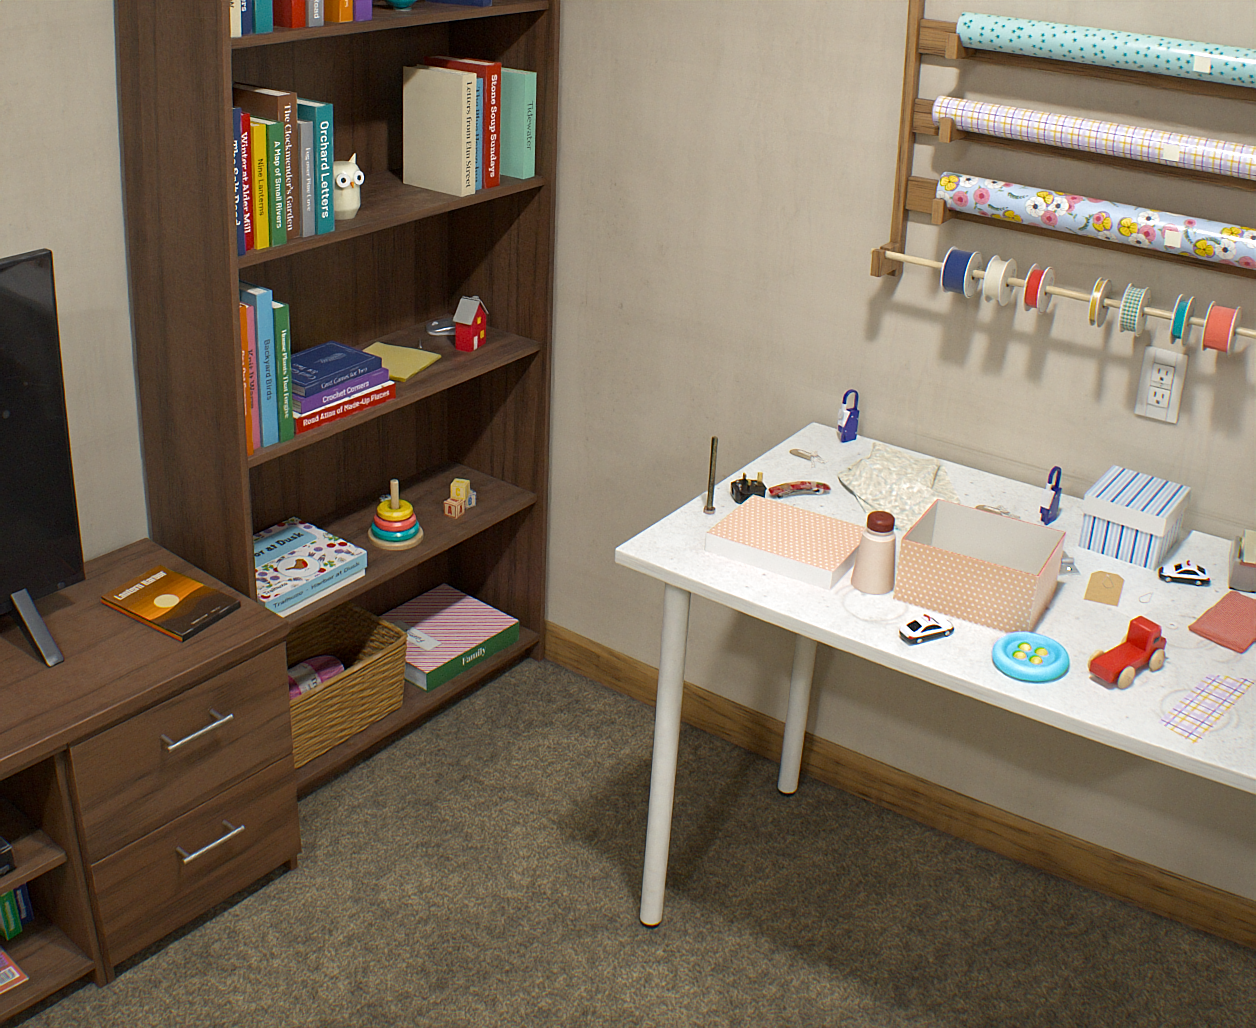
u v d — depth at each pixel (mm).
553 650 2909
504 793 2464
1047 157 2024
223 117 1991
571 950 2057
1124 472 1951
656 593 2702
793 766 2430
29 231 2085
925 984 1955
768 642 2540
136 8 2091
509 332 2782
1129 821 2096
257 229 2121
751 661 2575
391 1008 1918
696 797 2456
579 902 2172
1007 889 2165
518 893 2192
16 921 1923
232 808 2058
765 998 1944
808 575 1822
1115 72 1910
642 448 2657
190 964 1981
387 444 2812
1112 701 1522
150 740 1900
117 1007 1872
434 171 2511
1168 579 1792
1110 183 1965
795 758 2426
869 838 2324
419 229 2774
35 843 1853
